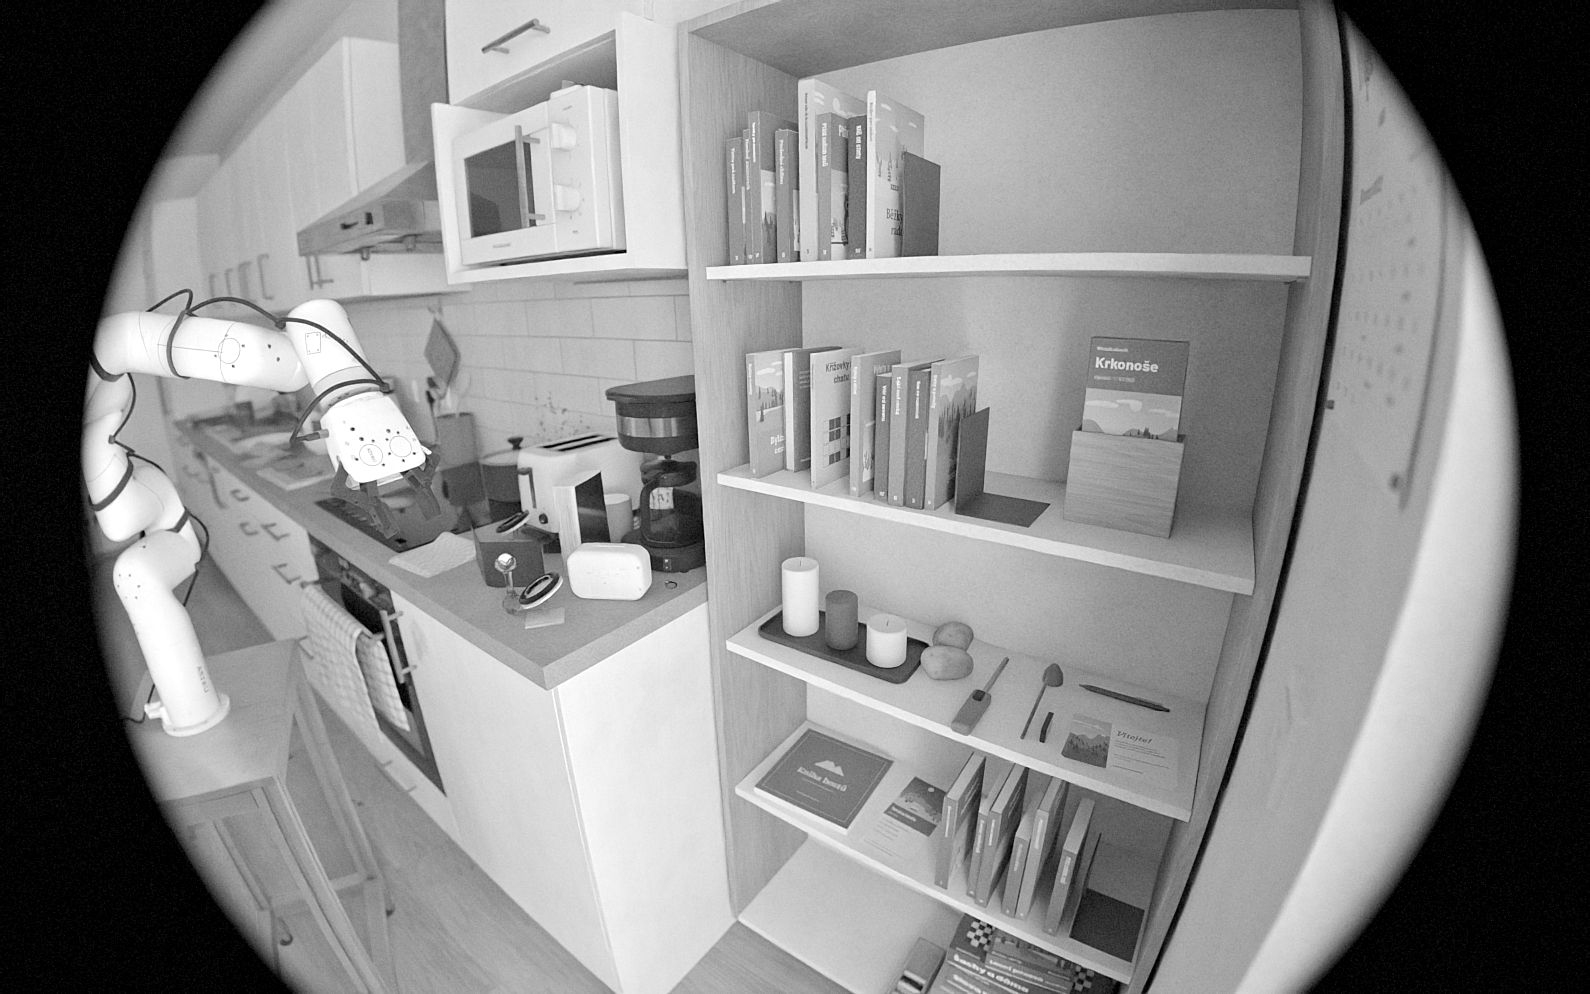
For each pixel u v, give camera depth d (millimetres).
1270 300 748
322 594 1447
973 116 904
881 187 782
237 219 2310
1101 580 969
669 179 931
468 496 1606
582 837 988
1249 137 712
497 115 1236
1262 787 475
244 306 2465
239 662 1058
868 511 883
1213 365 807
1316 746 343
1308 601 469
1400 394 294
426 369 2159
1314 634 422
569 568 1042
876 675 1012
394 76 1540
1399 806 259
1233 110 713
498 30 1027
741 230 907
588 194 943
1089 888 973
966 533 804
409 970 1217
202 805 732
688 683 1132
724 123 926
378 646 1338
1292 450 557
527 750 1021
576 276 1166
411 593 1106
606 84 1115
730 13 788
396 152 1594
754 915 1328
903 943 1253
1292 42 647
